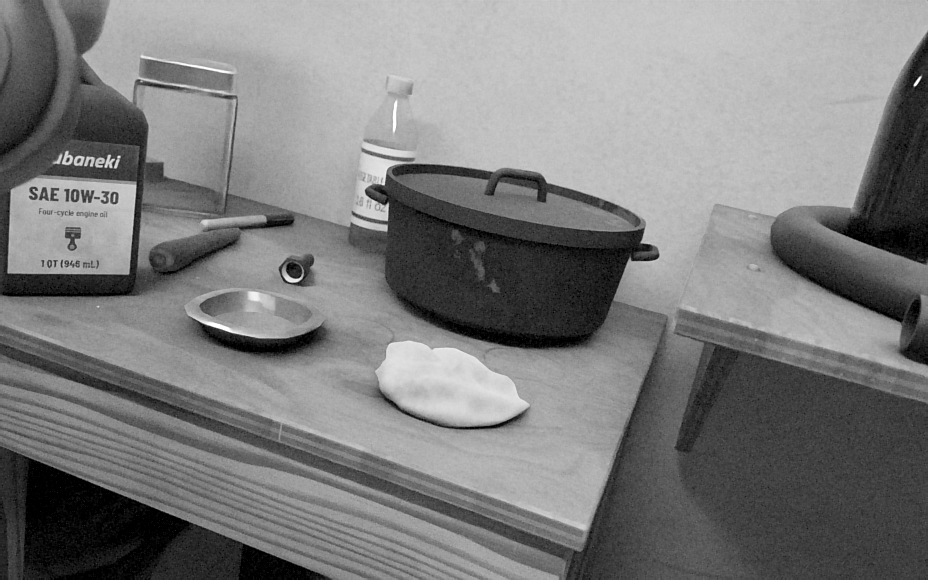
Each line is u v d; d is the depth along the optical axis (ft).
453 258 2.368
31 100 1.009
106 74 3.745
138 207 2.196
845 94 2.825
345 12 3.326
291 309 2.261
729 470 3.220
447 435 1.836
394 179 2.491
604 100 3.078
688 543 3.335
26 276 2.096
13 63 0.991
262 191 3.618
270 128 3.541
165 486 1.931
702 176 3.024
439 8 3.202
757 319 1.514
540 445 1.880
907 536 3.062
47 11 1.034
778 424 3.125
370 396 1.950
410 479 1.688
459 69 3.227
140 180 2.175
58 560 3.130
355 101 3.392
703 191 3.034
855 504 3.097
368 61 3.339
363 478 1.755
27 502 3.549
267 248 2.963
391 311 2.567
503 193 2.725
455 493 1.662
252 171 3.613
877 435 3.022
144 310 2.189
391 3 3.259
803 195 2.932
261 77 3.504
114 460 1.964
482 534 1.692
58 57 1.041
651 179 3.083
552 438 1.928
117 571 3.269
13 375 2.010
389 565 1.779
